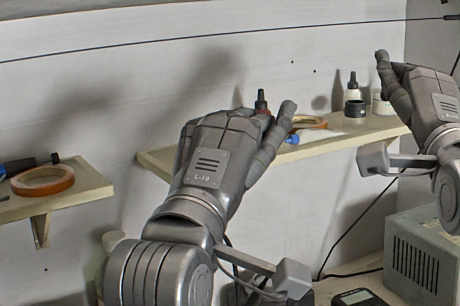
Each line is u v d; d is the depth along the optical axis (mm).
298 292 475
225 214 514
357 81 1195
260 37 1007
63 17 758
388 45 1228
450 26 1165
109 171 874
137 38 850
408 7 1231
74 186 720
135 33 846
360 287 1221
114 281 422
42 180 730
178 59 910
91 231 875
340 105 1180
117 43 829
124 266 427
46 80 765
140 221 934
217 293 1085
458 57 1064
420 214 1189
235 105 1009
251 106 1033
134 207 920
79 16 775
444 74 670
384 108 1152
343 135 1031
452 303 1067
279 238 1159
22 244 794
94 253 887
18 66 730
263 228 1124
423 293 1124
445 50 1187
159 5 860
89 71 809
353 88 1121
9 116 738
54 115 787
